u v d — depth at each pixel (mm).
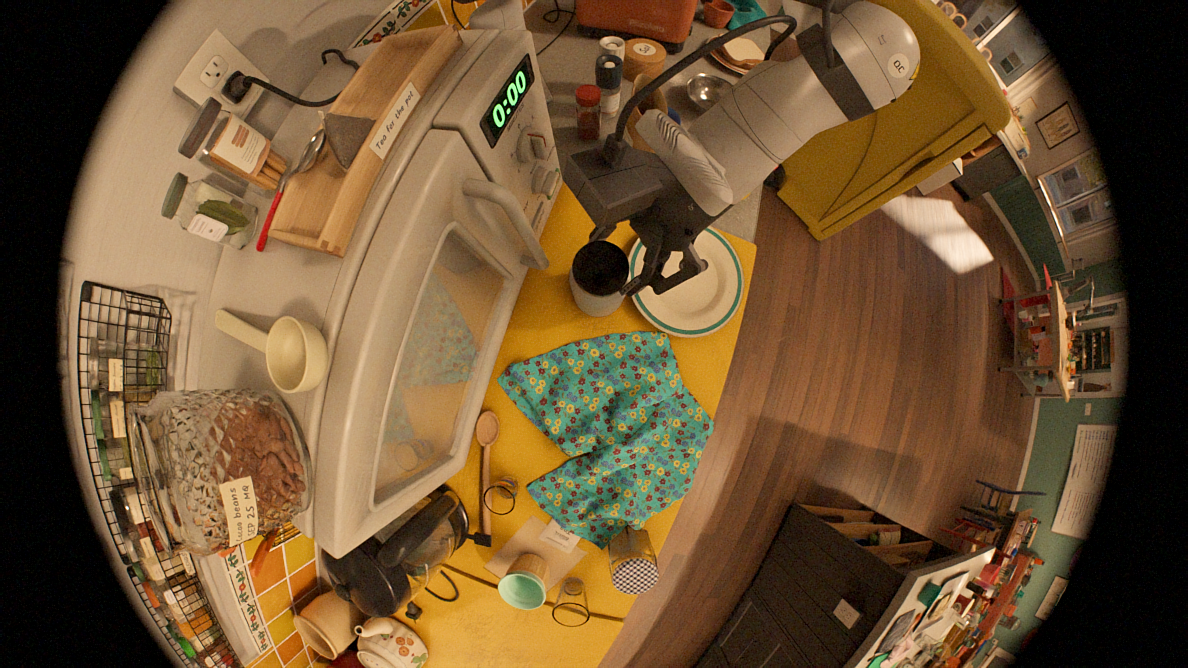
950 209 1514
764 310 1419
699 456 451
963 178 1336
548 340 478
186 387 169
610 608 432
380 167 182
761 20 88
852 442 1350
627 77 526
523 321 481
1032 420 1273
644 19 457
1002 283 1460
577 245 492
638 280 328
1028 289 1468
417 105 190
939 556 609
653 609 1268
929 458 1322
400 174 188
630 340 475
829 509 1195
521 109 259
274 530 274
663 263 318
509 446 463
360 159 160
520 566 391
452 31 176
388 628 365
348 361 172
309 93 206
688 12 413
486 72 194
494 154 251
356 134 166
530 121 288
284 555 332
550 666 408
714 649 1101
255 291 180
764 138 172
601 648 415
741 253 492
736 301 464
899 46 70
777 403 1376
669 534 1316
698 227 254
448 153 189
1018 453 1256
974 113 305
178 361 155
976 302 1434
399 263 184
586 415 460
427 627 415
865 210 1032
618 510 421
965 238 1491
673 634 1245
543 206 423
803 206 1370
